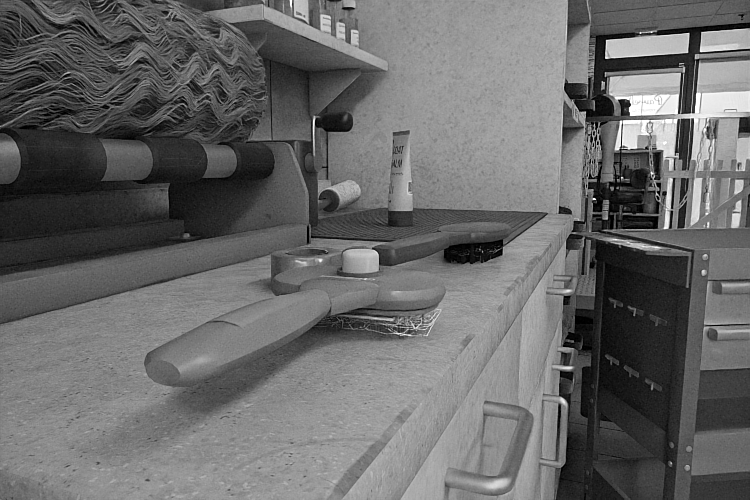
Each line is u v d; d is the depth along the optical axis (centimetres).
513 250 60.4
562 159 185.2
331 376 24.4
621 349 133.2
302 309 22.8
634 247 114.3
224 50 54.2
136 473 16.7
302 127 114.5
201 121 53.6
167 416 20.5
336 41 93.3
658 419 119.8
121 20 43.5
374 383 23.6
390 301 28.4
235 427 19.6
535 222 88.3
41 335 30.3
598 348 142.7
